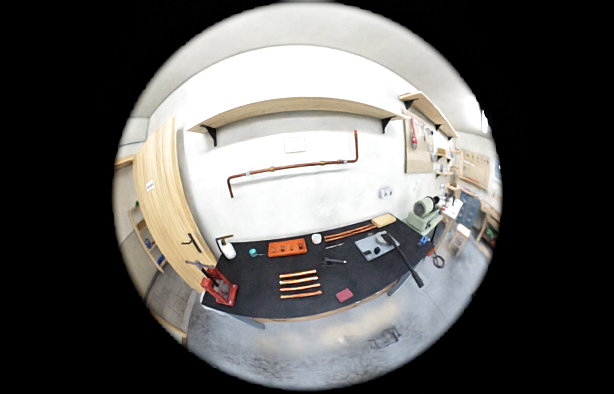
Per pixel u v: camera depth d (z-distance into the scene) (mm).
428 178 1046
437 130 821
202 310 514
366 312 694
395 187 944
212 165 617
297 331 600
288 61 438
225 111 373
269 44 295
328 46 370
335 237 809
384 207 994
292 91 552
